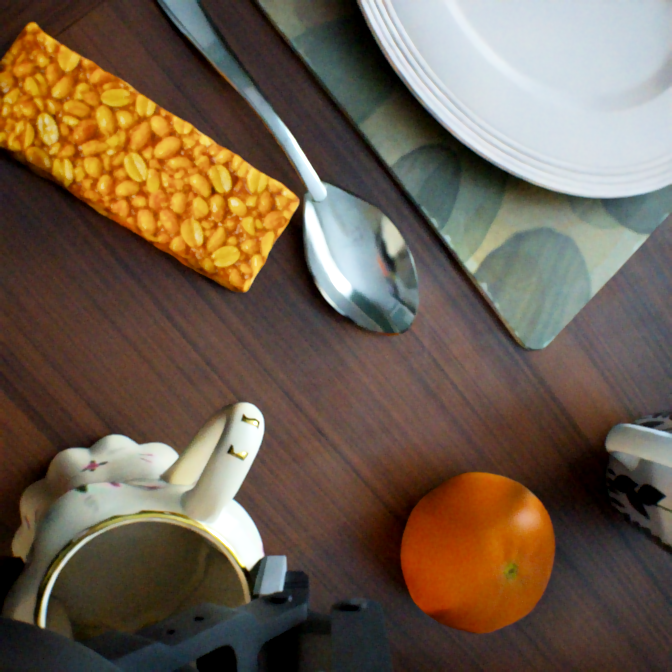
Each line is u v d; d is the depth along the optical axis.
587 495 0.378
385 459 0.344
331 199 0.322
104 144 0.289
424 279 0.348
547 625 0.374
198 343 0.317
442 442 0.352
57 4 0.295
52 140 0.283
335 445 0.336
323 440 0.335
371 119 0.333
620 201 0.375
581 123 0.348
